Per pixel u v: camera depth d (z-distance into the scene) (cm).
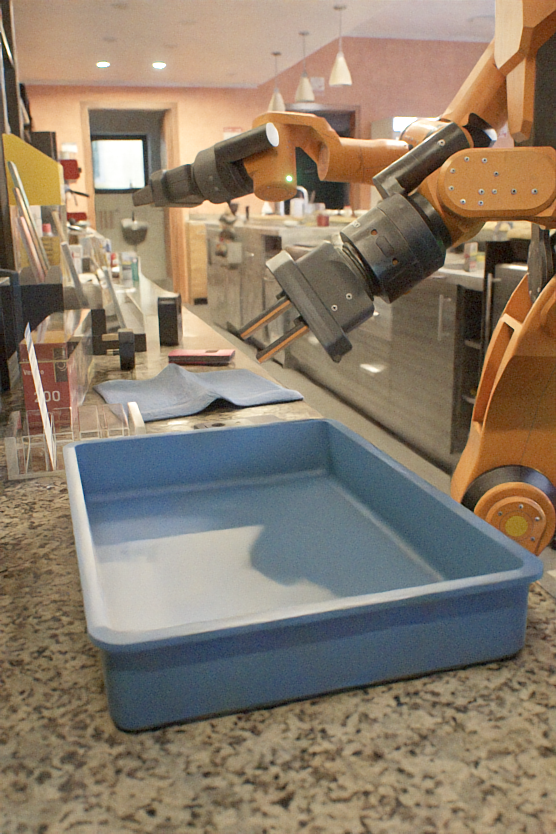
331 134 119.4
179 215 873.3
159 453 62.7
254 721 35.5
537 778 31.6
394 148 121.1
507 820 29.4
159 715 34.6
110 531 56.0
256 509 59.6
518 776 31.7
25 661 40.5
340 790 31.2
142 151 1158.9
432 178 75.5
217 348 129.4
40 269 127.0
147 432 81.7
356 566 49.9
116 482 62.2
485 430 109.8
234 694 35.4
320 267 77.3
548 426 108.8
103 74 779.2
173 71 771.1
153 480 63.1
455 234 76.4
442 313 303.1
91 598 36.5
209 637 33.7
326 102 885.1
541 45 93.1
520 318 117.0
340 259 76.8
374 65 888.5
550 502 107.6
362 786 31.4
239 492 63.2
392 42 887.3
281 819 29.7
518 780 31.5
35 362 73.0
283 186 117.1
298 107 877.4
